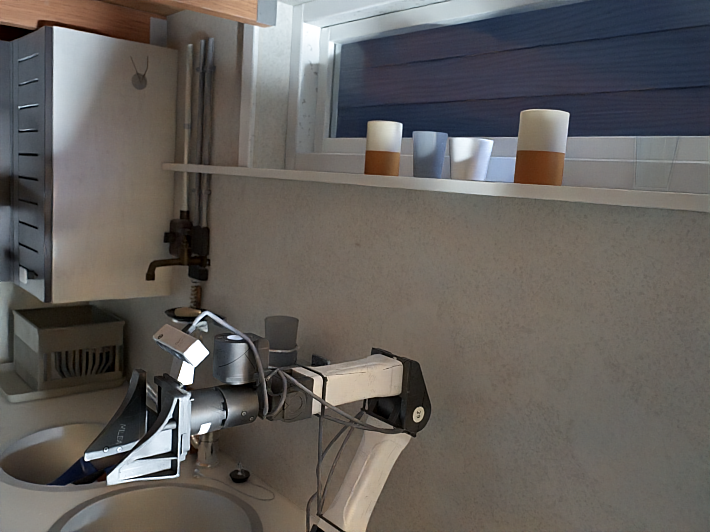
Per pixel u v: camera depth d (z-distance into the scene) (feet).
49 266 5.507
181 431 2.479
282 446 4.880
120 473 2.415
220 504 4.804
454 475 3.584
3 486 4.735
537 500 3.179
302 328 4.628
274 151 5.164
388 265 3.925
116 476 2.407
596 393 2.920
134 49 5.695
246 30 4.976
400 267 3.847
